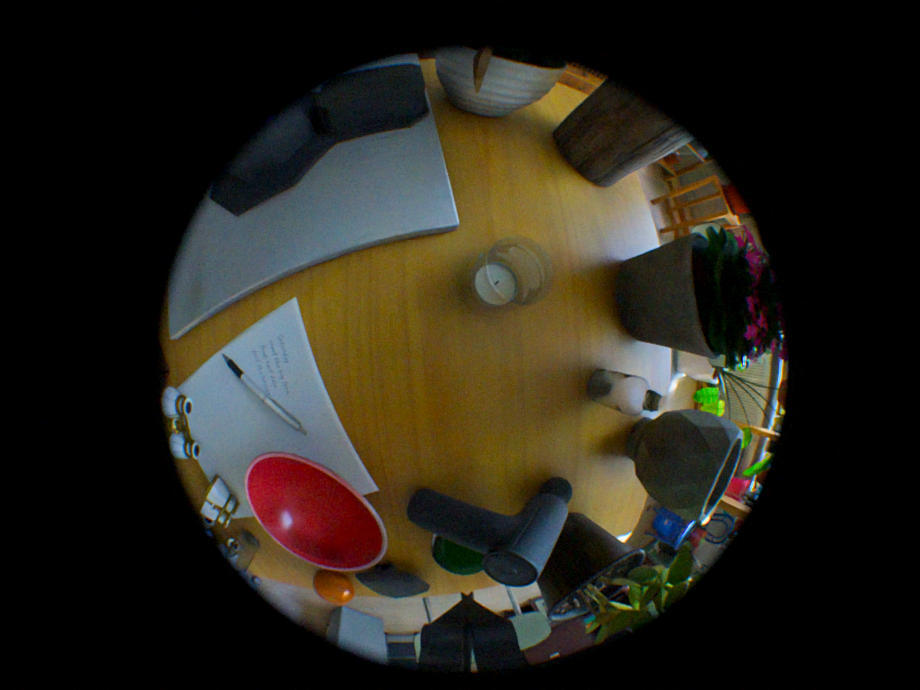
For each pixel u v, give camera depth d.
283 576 0.205
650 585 0.110
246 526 0.189
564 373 0.262
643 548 1.583
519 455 0.261
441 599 1.136
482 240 0.230
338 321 0.209
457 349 0.235
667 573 0.108
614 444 0.293
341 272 0.204
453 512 0.194
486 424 0.249
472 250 0.229
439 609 1.150
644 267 0.214
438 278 0.225
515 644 0.054
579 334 0.262
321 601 0.946
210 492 0.142
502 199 0.229
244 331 0.182
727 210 0.595
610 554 0.177
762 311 0.093
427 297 0.225
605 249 0.261
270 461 0.151
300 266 0.183
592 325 0.265
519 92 0.143
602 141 0.171
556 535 0.169
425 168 0.193
